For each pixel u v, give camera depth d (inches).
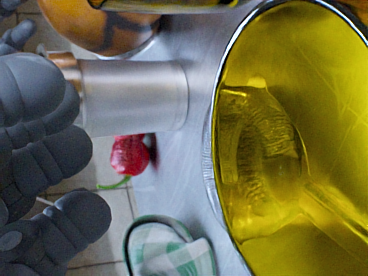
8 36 15.76
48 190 42.00
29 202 5.19
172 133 17.03
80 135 5.23
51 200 41.70
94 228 5.42
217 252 14.75
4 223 4.97
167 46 16.83
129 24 15.31
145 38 16.28
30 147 5.07
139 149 18.48
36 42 47.89
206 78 14.51
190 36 15.22
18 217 5.13
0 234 5.40
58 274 5.41
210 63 14.22
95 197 5.54
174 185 17.23
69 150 5.13
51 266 5.33
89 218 5.39
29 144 5.09
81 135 5.24
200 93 14.92
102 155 44.60
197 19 14.72
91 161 44.09
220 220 12.56
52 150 5.08
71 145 5.14
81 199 5.47
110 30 15.26
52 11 15.15
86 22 15.00
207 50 14.32
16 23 48.24
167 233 15.74
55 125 4.58
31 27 15.56
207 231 15.24
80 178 43.16
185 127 16.06
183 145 16.31
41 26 48.81
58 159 5.09
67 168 5.17
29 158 5.02
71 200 5.47
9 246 5.19
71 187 42.61
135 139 18.67
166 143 17.57
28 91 3.63
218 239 14.63
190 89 15.51
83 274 39.80
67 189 42.45
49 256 5.28
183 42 15.69
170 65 15.87
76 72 14.43
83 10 14.77
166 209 18.06
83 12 14.81
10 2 15.28
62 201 5.52
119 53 16.43
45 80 3.69
